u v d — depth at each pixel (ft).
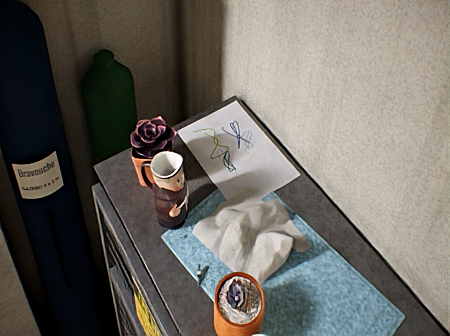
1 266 4.468
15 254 5.502
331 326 3.089
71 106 4.972
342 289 3.263
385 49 2.882
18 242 5.442
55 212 4.654
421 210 3.021
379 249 3.495
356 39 3.064
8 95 3.785
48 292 5.423
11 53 3.607
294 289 3.250
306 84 3.648
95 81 4.524
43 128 4.112
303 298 3.209
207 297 3.210
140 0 4.842
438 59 2.576
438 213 2.905
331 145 3.610
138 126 3.683
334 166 3.656
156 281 3.275
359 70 3.124
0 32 3.569
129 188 3.790
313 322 3.103
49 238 4.829
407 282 3.337
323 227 3.604
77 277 5.298
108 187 3.790
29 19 3.714
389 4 2.752
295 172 3.947
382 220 3.371
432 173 2.854
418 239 3.120
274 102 4.103
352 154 3.434
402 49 2.771
